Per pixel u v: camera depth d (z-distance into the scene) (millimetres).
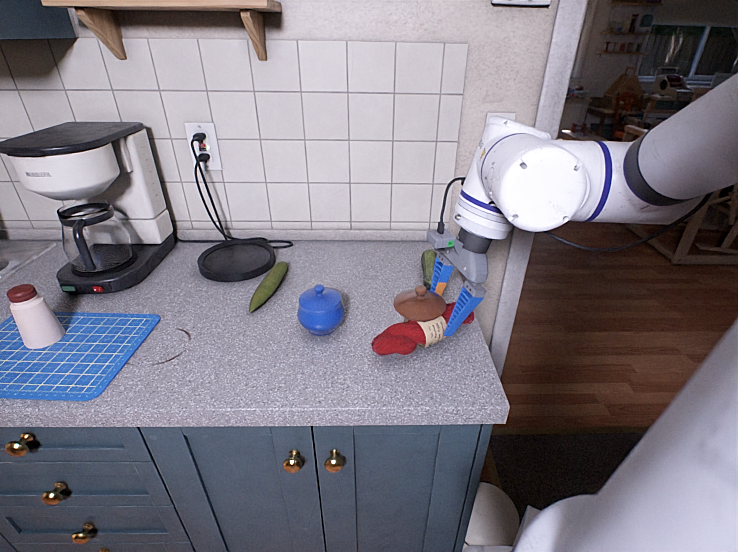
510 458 1559
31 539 860
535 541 268
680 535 134
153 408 603
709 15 5342
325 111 945
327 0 840
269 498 812
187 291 878
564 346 2135
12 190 1021
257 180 1026
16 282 897
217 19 852
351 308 834
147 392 630
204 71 895
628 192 453
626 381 1922
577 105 5288
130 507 804
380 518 861
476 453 741
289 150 989
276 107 938
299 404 615
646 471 158
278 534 884
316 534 873
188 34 864
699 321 2345
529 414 1744
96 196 916
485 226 613
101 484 775
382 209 1075
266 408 608
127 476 763
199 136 935
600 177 459
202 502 800
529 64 912
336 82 914
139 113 936
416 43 878
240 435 709
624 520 167
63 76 891
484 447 732
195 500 796
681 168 369
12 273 926
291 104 935
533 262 2933
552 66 901
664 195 416
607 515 184
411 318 614
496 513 1085
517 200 458
